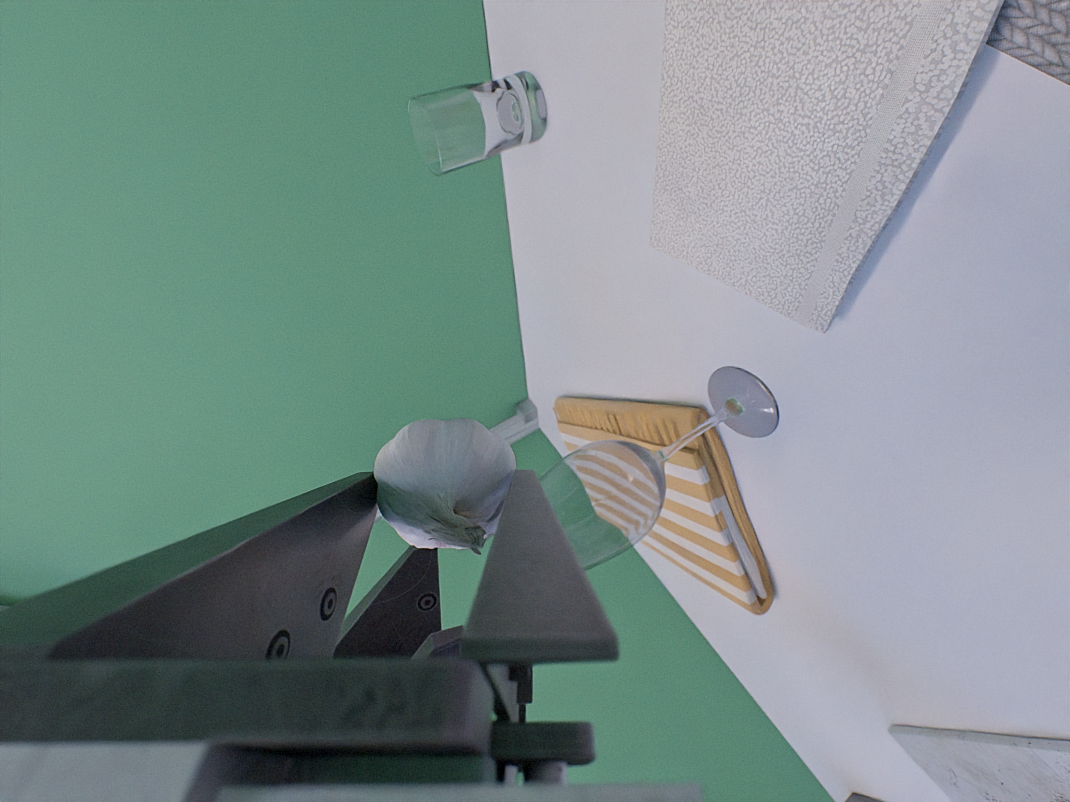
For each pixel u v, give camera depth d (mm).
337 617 115
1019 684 257
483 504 132
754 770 583
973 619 263
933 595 279
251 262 427
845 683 412
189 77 317
